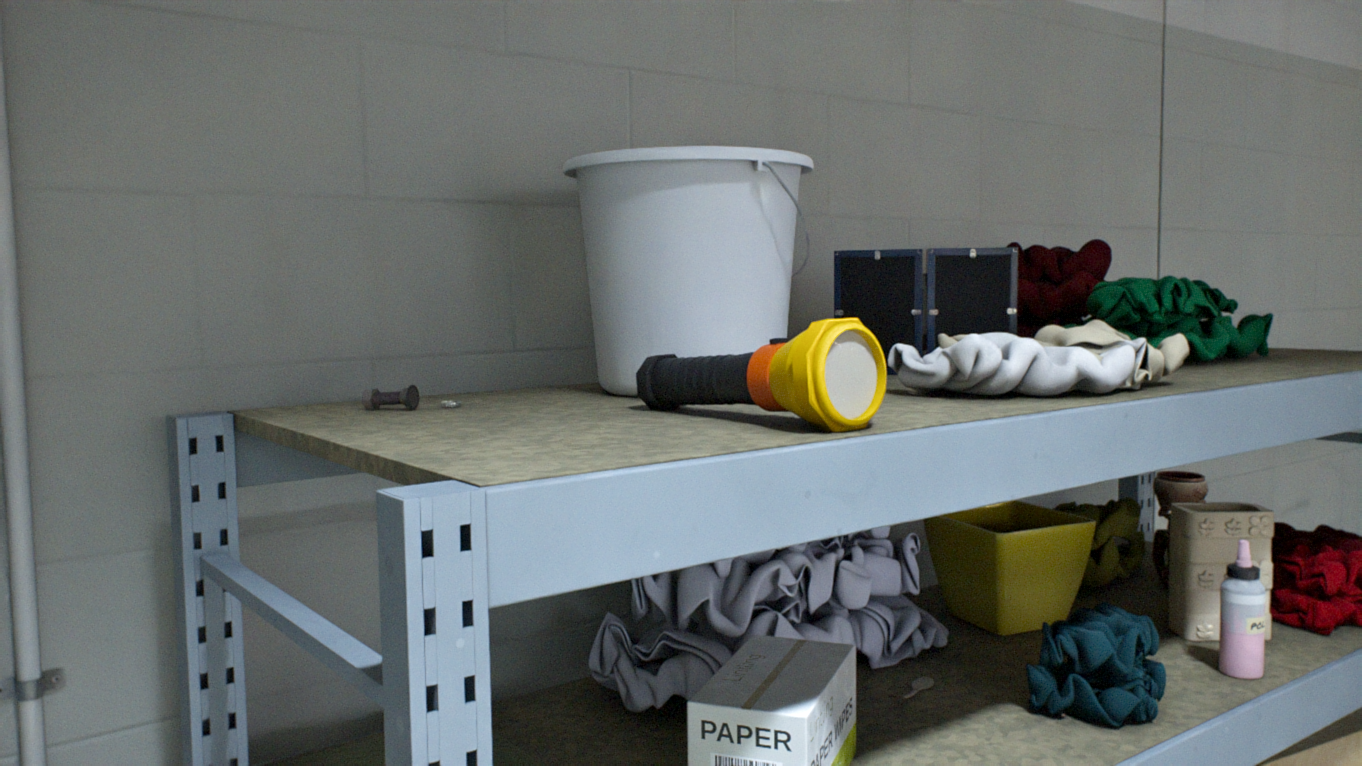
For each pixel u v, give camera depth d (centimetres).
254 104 131.4
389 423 107.0
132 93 123.5
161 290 126.4
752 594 138.1
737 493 85.5
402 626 70.1
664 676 134.0
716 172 121.1
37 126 118.3
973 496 103.0
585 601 163.7
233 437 117.9
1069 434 111.8
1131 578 197.1
